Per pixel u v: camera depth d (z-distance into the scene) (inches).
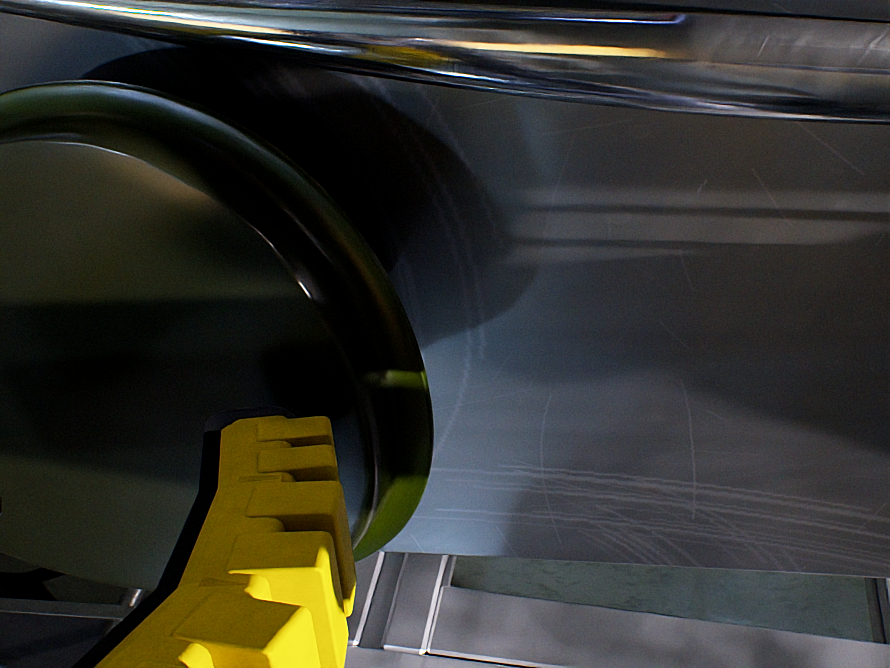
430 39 6.59
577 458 10.99
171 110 7.01
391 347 7.89
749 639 17.55
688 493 11.22
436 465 11.39
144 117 7.08
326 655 5.78
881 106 7.02
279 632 5.02
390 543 12.71
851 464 10.52
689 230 8.52
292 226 7.23
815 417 10.05
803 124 7.65
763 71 6.75
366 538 9.17
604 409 10.34
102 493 8.64
